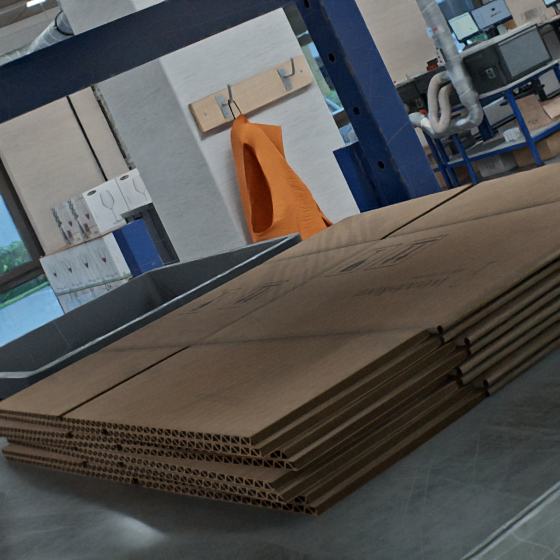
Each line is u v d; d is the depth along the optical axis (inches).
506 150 444.41
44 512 20.64
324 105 121.10
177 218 124.50
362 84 37.93
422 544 12.06
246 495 15.37
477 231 21.11
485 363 15.96
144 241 60.16
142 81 118.25
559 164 24.20
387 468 14.89
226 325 23.79
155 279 55.83
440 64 438.44
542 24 559.22
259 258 42.02
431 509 12.91
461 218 23.40
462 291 16.90
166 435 17.10
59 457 23.23
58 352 53.63
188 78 114.54
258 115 117.35
